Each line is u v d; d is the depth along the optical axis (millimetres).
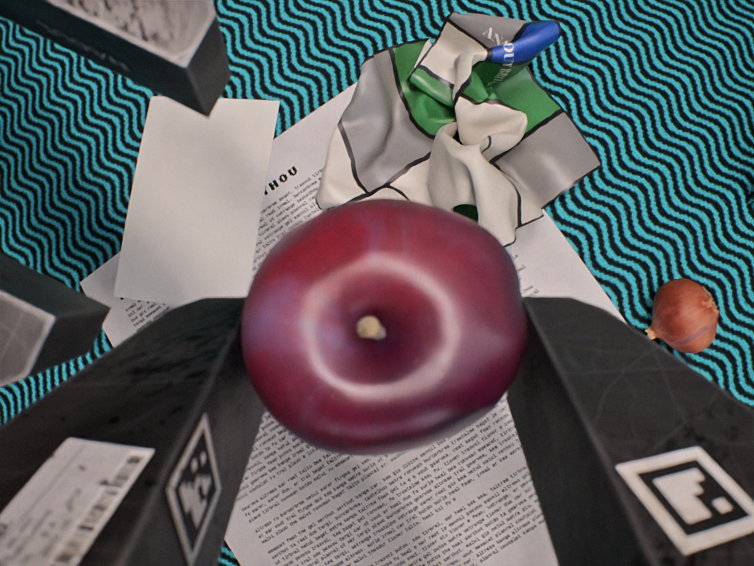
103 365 75
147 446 60
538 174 317
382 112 315
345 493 316
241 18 360
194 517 63
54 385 346
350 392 68
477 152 253
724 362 298
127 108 363
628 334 82
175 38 72
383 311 72
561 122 319
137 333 84
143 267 346
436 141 292
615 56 326
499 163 325
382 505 313
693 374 72
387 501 313
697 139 314
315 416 70
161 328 85
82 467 56
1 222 366
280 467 322
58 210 361
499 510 305
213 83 89
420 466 313
